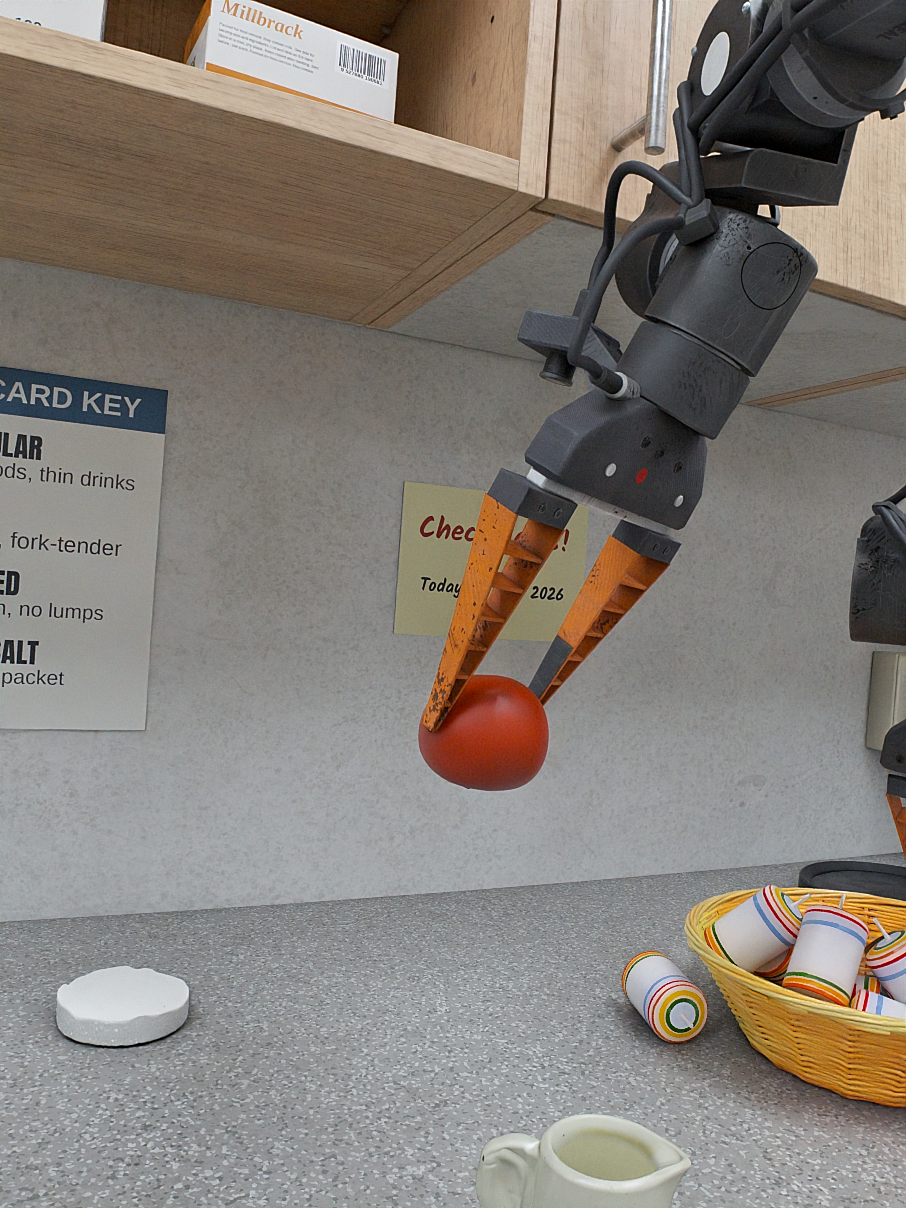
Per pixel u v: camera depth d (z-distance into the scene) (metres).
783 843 1.054
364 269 0.663
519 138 0.519
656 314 0.384
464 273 0.657
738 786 1.022
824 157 0.368
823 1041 0.507
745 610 1.016
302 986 0.630
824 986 0.540
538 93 0.521
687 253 0.379
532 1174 0.355
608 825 0.949
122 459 0.733
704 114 0.353
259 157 0.496
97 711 0.733
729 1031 0.603
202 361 0.760
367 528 0.826
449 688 0.409
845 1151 0.466
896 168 0.646
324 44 0.544
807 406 0.980
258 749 0.792
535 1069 0.537
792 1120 0.495
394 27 0.734
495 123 0.549
